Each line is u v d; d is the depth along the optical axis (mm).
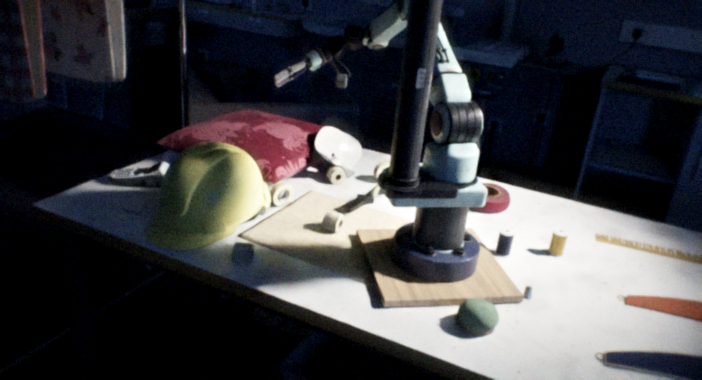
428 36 929
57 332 2078
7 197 2972
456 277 1113
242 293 1091
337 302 1055
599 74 3149
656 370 951
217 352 2054
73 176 3265
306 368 1861
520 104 3387
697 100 2509
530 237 1353
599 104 2720
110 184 1419
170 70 4471
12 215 2810
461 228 1120
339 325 1011
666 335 1049
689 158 2609
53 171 3302
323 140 1577
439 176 1067
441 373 948
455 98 1056
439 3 916
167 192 1176
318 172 1598
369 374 1836
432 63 957
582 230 1409
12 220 2766
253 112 1689
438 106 1056
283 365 1704
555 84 3266
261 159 1447
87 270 2444
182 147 1534
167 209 1184
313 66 1370
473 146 1063
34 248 2562
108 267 2477
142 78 3967
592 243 1352
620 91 3108
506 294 1094
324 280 1117
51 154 3519
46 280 2355
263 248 1205
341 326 1010
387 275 1119
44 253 2533
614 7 3015
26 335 2051
